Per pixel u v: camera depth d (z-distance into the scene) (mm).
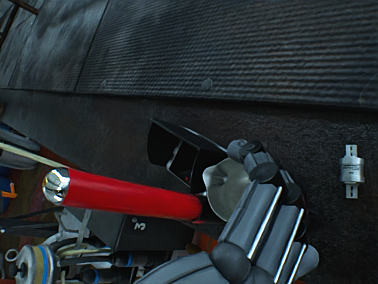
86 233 970
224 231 95
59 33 1412
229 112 511
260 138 450
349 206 327
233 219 97
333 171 354
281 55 448
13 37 2596
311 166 377
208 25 601
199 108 568
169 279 82
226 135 500
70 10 1413
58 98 1156
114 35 919
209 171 362
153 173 602
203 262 85
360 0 377
